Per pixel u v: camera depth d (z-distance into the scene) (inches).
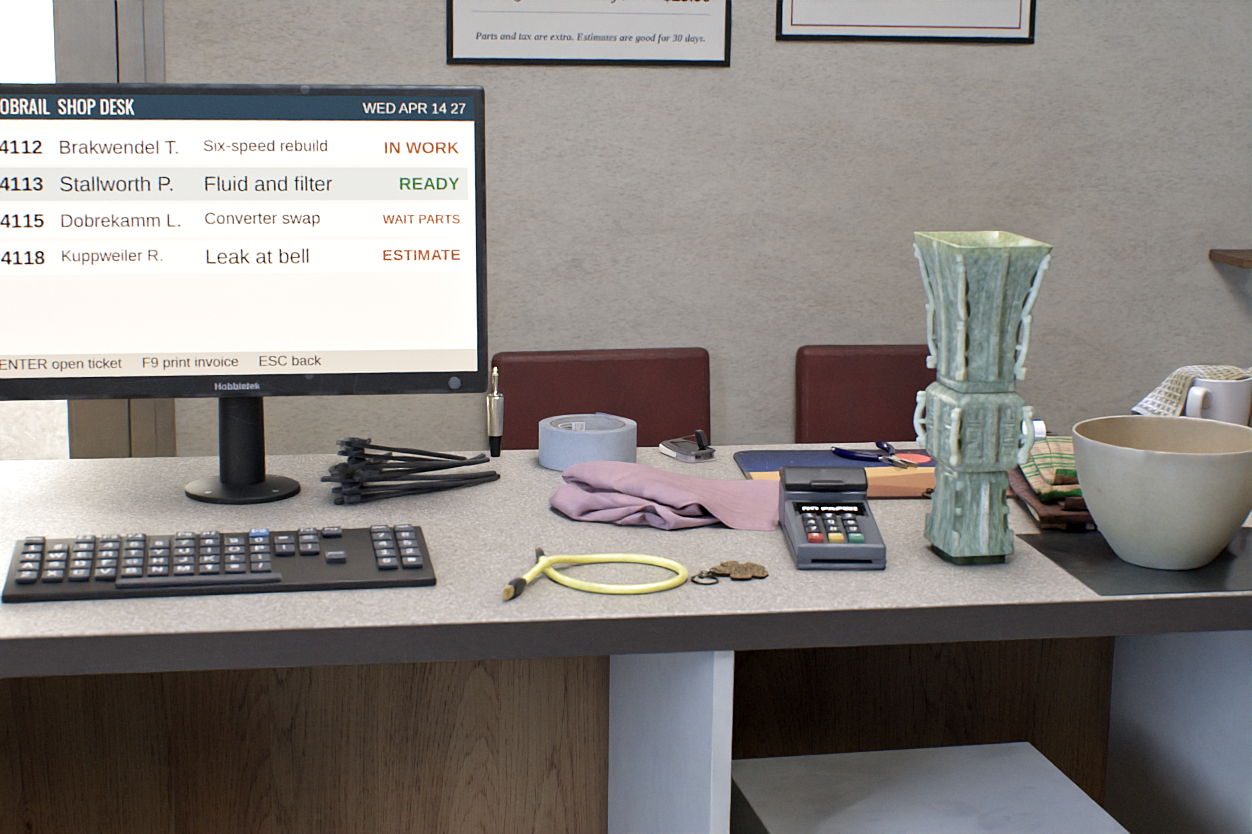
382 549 71.95
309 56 143.66
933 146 152.32
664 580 70.91
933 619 68.40
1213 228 157.21
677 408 149.72
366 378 79.38
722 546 75.60
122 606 66.89
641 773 84.03
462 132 79.46
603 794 93.46
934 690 95.16
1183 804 88.82
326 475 86.39
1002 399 72.18
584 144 148.03
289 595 68.44
